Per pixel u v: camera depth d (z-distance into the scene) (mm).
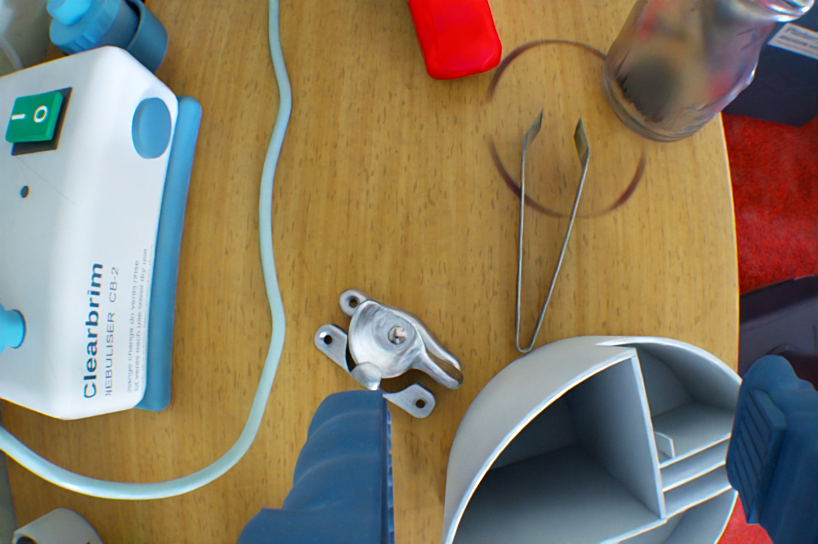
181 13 288
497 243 255
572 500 165
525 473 216
